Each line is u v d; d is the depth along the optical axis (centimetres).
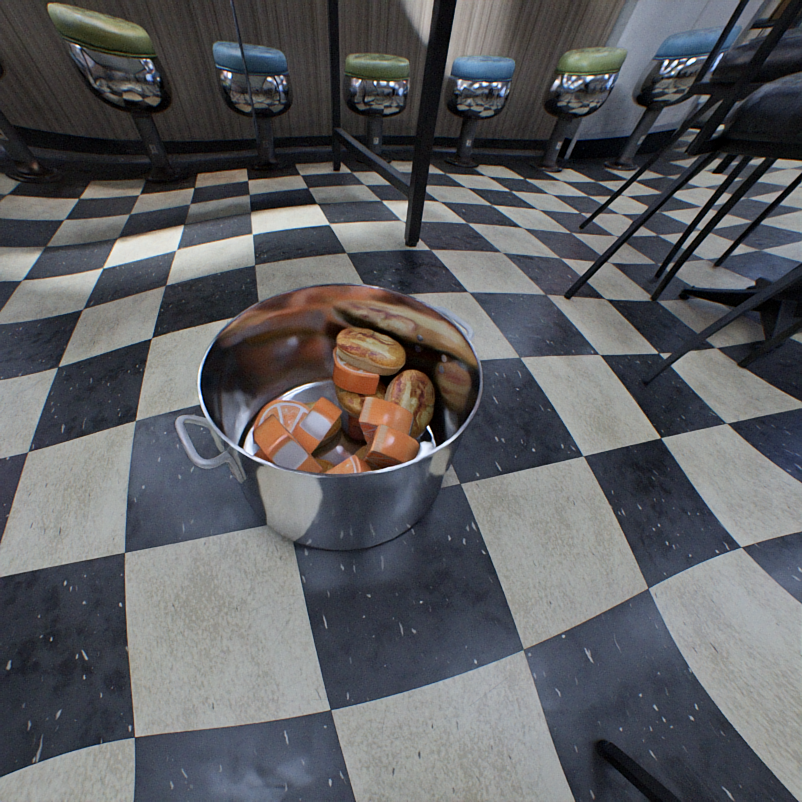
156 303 94.7
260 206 137.6
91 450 67.1
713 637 51.4
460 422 55.5
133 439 68.7
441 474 51.2
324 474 38.8
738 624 52.7
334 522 49.4
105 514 60.0
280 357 66.5
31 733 41.6
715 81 105.1
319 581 56.4
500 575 57.6
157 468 65.4
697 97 225.9
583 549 60.0
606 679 48.3
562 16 185.9
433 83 73.4
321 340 67.6
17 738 41.3
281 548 58.8
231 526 60.3
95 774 39.6
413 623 53.6
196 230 124.5
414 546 59.8
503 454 69.6
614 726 44.6
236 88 141.6
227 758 42.1
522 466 68.4
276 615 53.4
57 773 39.6
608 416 77.2
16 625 48.5
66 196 149.3
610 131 223.5
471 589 56.4
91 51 129.1
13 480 62.7
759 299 66.3
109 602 52.1
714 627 52.3
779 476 70.9
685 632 51.8
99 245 120.9
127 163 182.7
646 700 46.4
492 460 68.8
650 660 49.5
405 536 60.6
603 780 41.2
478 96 162.3
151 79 137.1
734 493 67.8
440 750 44.0
